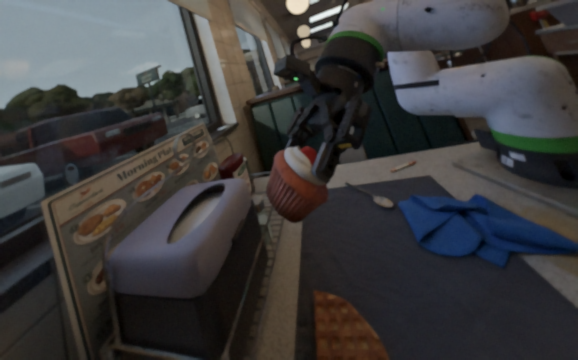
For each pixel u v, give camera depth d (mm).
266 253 352
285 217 203
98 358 257
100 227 321
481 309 242
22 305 274
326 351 236
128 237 296
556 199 333
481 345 215
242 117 1183
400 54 571
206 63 1148
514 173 407
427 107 517
